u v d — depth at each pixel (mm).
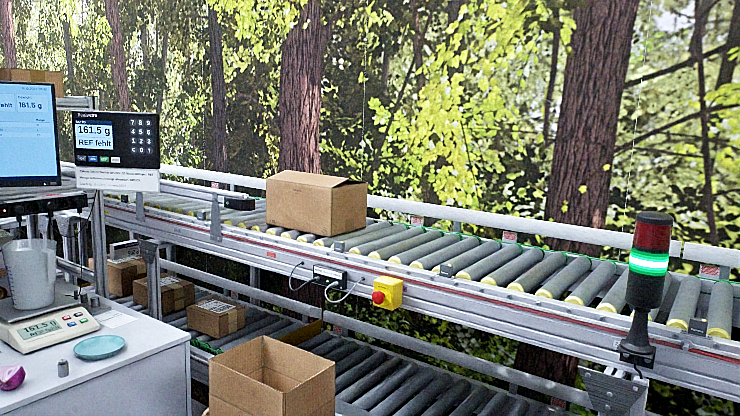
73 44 3509
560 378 1924
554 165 1838
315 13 2339
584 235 1713
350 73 2275
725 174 1560
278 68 2505
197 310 2322
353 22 2232
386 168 2234
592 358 1264
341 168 2370
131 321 1914
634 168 1696
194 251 3058
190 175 2826
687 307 1271
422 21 2051
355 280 1645
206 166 2898
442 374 2049
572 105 1778
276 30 2482
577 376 1888
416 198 2170
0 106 1555
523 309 1347
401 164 2189
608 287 1694
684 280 1497
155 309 2243
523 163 1898
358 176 2322
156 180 1814
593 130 1751
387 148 2218
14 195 1882
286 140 2537
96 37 3344
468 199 2039
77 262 3867
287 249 1797
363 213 1946
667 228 1084
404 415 1772
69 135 3694
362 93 2253
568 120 1792
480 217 1911
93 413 1578
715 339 1127
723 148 1555
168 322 2475
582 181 1792
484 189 1996
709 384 1131
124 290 2707
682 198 1631
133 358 1660
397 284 1515
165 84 3009
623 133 1701
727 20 1510
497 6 1878
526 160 1891
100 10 3280
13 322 1711
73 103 2005
